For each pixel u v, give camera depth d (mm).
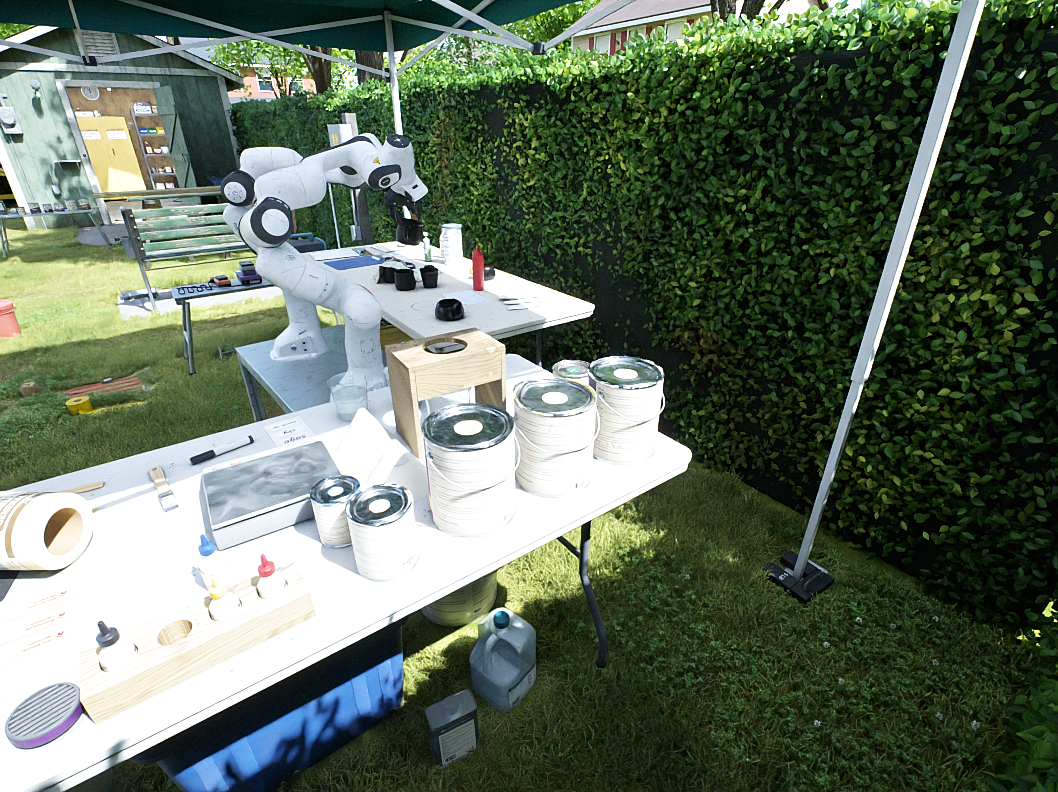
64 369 3335
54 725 635
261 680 743
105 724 662
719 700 1426
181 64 8374
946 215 1434
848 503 1907
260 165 1798
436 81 3599
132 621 803
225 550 940
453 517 954
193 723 702
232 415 2845
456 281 2582
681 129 2062
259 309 4556
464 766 1303
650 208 2317
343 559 922
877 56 1521
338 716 1280
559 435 1007
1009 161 1353
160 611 820
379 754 1293
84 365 3470
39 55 7427
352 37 3088
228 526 930
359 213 4486
